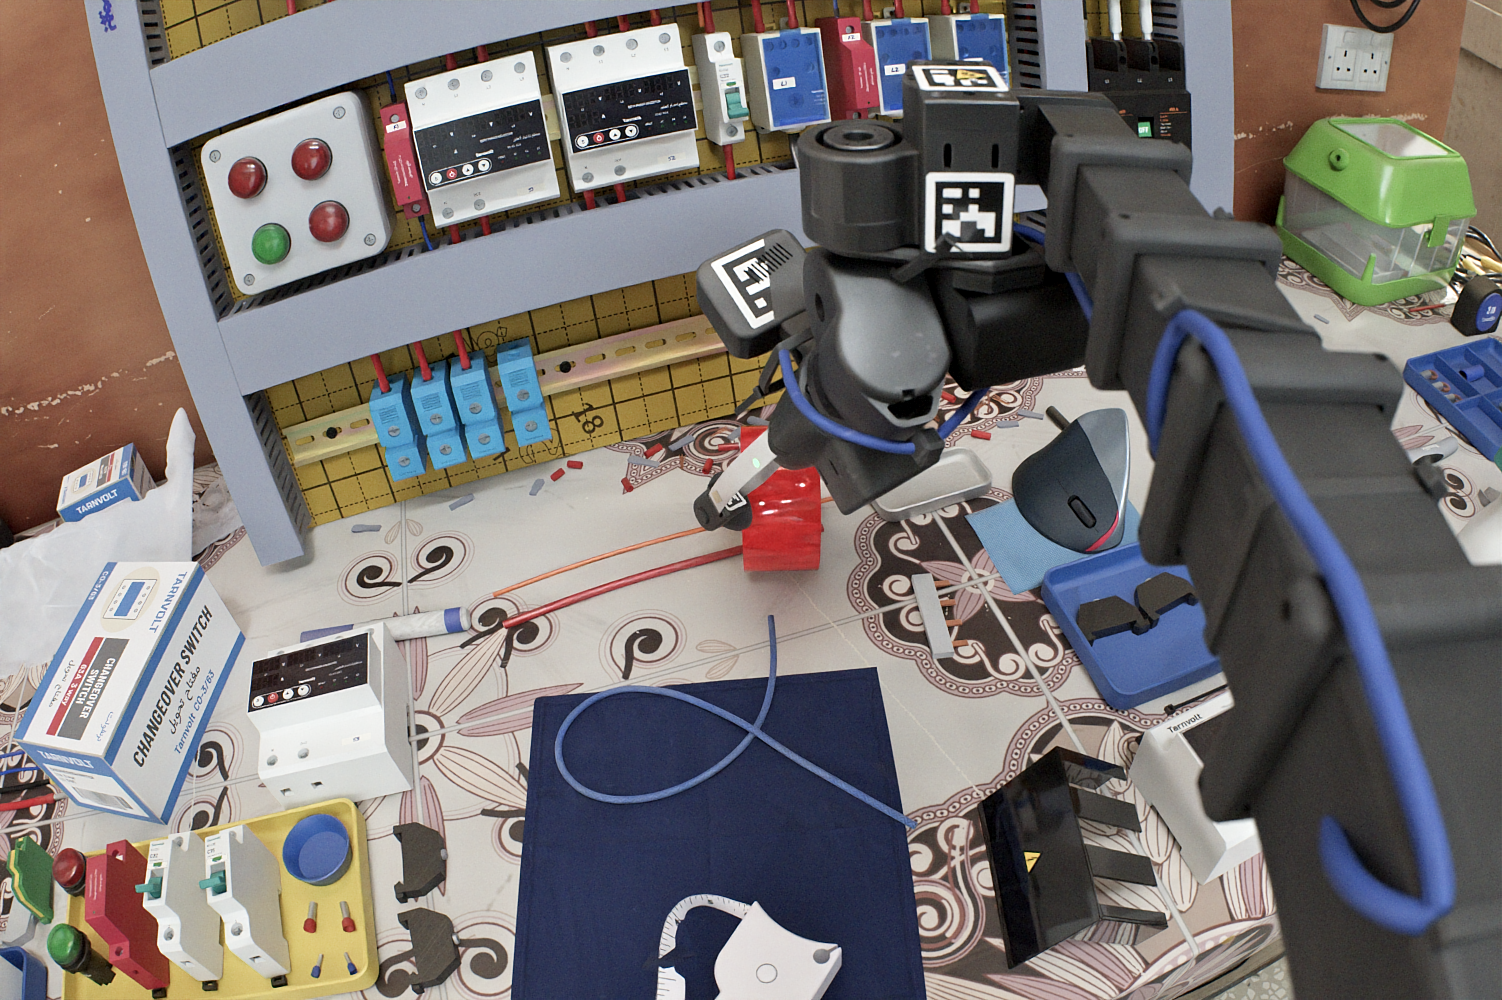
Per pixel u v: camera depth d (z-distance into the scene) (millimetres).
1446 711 110
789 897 491
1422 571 121
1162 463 187
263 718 519
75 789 522
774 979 434
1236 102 907
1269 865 138
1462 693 111
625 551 693
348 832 529
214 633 615
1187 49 667
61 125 571
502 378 670
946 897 483
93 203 630
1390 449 155
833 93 656
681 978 458
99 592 583
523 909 493
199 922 448
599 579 677
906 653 608
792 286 428
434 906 496
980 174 293
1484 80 1593
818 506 598
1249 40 853
